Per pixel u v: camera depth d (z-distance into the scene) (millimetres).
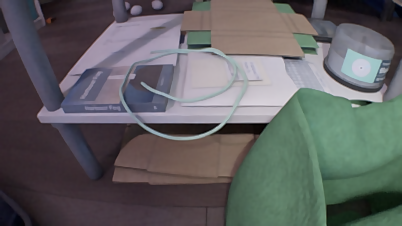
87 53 495
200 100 339
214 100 338
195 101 339
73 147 415
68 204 450
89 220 426
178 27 570
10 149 565
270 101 336
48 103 337
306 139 166
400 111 272
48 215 425
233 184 288
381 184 397
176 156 532
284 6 622
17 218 351
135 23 614
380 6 1639
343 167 246
